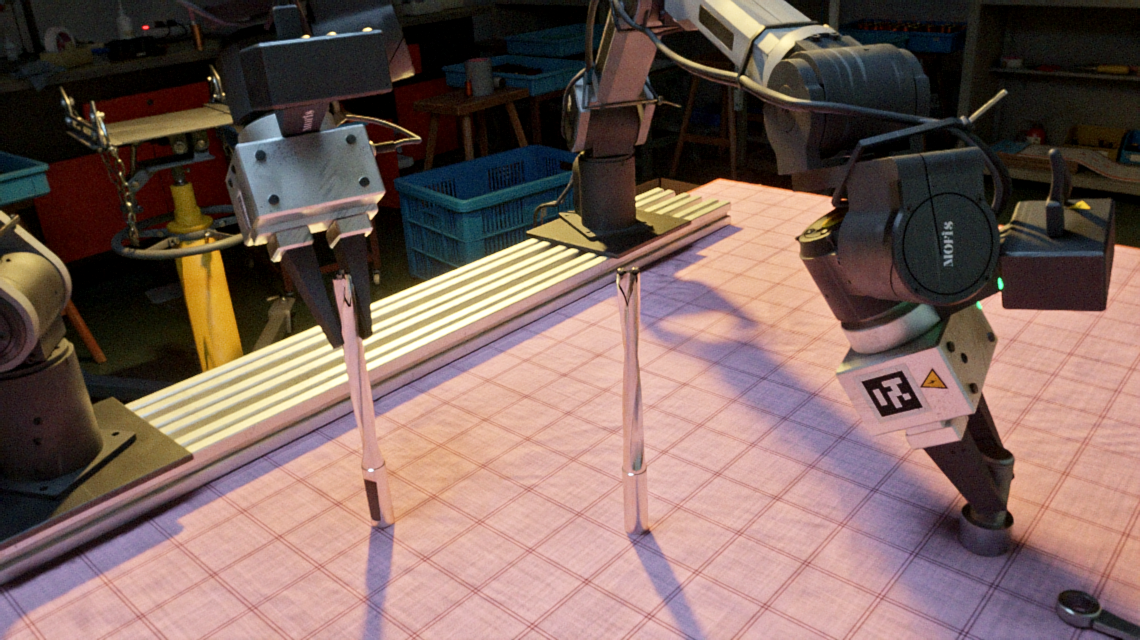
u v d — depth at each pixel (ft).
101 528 1.992
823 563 1.786
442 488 2.101
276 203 1.687
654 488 2.052
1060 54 12.011
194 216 6.585
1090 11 11.603
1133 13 11.291
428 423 2.378
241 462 2.226
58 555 1.933
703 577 1.769
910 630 1.607
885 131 1.568
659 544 1.870
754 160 11.953
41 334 1.899
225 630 1.707
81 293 10.271
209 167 10.424
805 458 2.127
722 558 1.818
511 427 2.335
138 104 9.654
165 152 9.996
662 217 3.476
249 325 9.141
